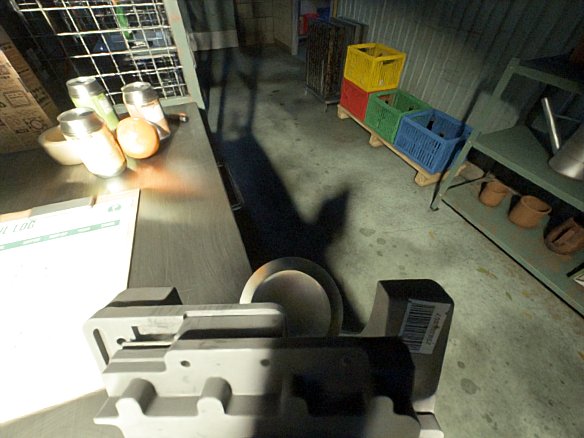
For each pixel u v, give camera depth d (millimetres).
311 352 60
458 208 1457
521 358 1034
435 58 1837
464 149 1323
